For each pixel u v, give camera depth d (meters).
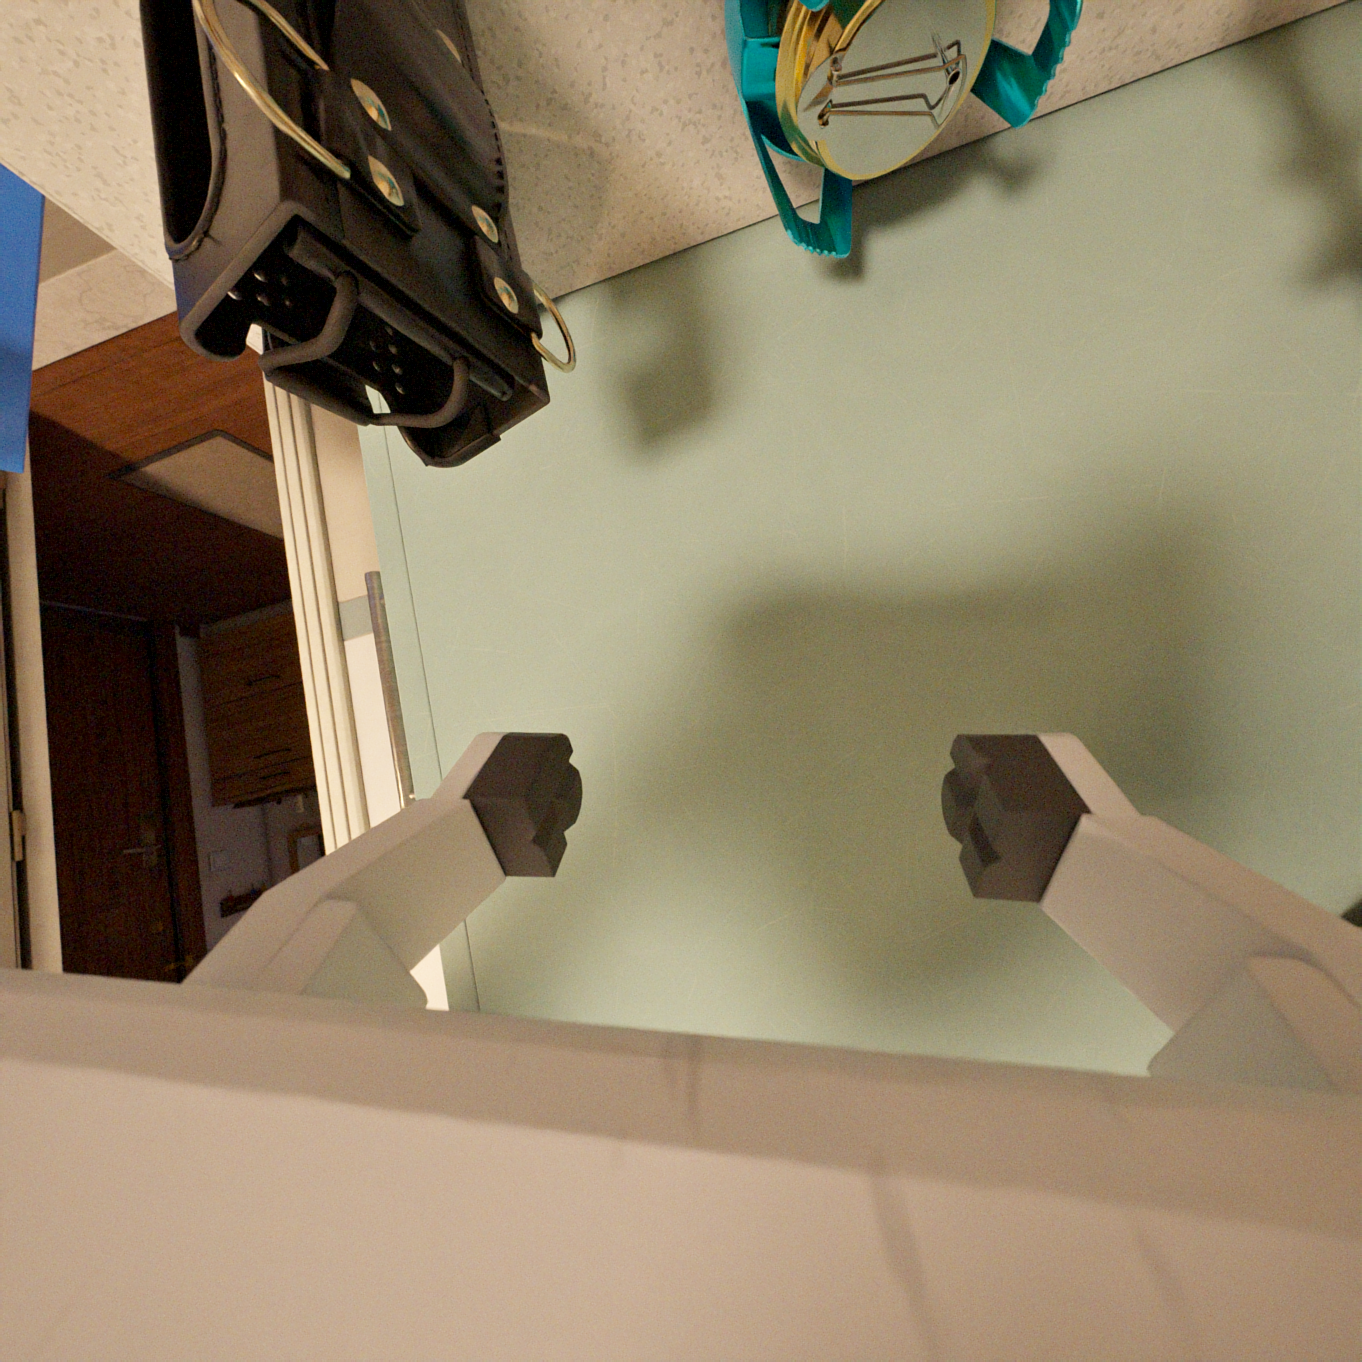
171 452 1.449
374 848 0.064
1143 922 0.056
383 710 0.774
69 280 0.984
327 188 0.092
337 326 0.101
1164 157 0.232
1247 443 0.216
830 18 0.156
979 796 0.068
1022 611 0.225
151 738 2.282
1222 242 0.225
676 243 0.263
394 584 0.282
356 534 0.811
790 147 0.218
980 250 0.243
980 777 0.070
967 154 0.248
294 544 0.813
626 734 0.250
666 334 0.266
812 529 0.244
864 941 0.223
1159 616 0.216
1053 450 0.229
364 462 0.292
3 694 1.069
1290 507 0.211
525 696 0.260
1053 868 0.065
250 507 1.751
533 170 0.217
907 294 0.246
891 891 0.223
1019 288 0.238
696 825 0.240
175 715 2.384
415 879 0.068
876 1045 0.219
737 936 0.232
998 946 0.214
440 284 0.113
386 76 0.108
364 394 0.146
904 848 0.224
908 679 0.230
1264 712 0.206
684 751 0.244
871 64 0.162
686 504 0.255
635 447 0.263
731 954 0.232
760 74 0.176
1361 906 0.195
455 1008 0.253
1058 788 0.063
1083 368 0.230
